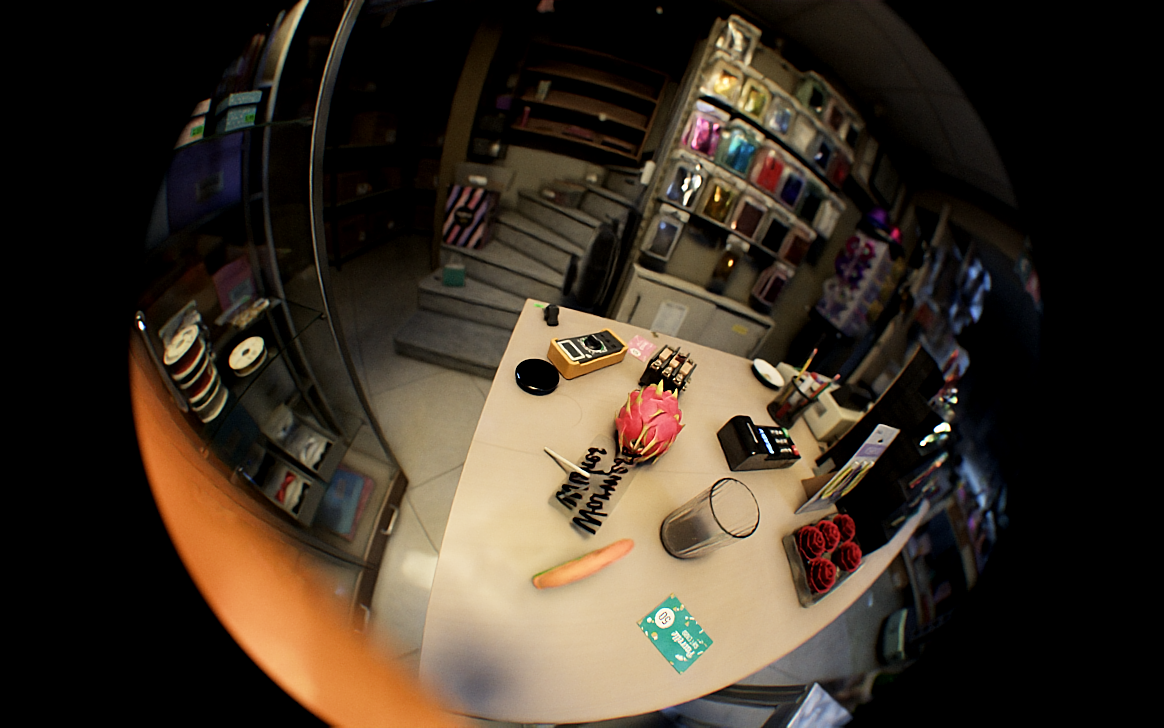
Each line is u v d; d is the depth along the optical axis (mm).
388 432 1022
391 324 1583
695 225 1126
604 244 1060
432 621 119
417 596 546
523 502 246
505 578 177
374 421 606
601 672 116
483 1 671
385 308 1687
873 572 180
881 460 258
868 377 1151
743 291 1324
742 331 1369
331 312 375
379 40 845
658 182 1012
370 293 1761
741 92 644
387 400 1148
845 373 2013
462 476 246
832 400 463
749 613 170
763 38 902
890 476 227
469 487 239
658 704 83
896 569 637
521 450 296
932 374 199
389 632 378
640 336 599
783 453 361
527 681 97
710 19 900
